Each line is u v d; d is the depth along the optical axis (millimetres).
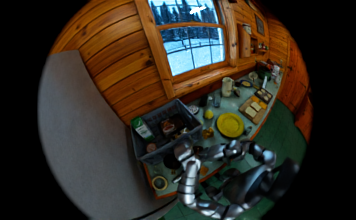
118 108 592
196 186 195
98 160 212
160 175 440
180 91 722
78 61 209
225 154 282
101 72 392
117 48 360
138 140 546
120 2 141
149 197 333
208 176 377
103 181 166
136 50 423
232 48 696
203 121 659
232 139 490
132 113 673
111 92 501
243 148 271
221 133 548
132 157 493
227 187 280
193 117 513
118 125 531
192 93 788
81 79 247
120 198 170
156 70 559
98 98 391
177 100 657
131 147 560
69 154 91
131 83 537
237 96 737
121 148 430
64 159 61
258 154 238
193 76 800
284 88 1010
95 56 311
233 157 266
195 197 172
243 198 114
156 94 670
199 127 445
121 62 426
